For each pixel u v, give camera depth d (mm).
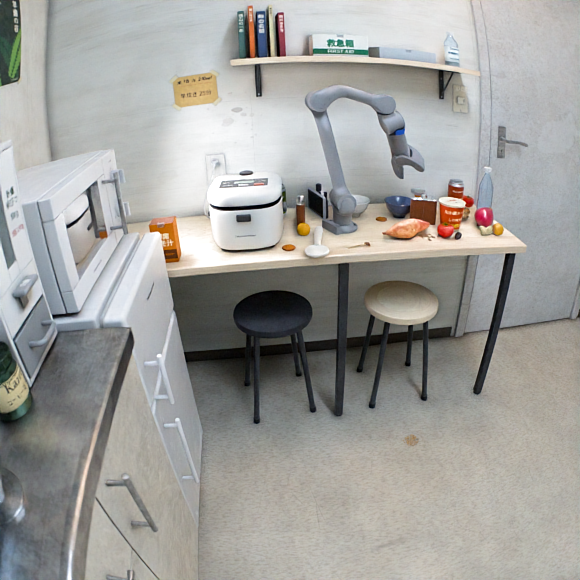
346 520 1282
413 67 1429
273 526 1276
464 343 2057
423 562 1098
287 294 1673
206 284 1837
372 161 1626
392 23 1325
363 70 1431
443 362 1945
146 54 1317
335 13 1299
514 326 2149
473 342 2058
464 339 2085
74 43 1223
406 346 2068
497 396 1714
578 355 1873
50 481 469
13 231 598
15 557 341
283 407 1760
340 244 1373
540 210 1791
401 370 1919
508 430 1536
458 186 1576
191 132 1503
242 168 1597
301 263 1304
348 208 1389
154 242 1119
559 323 2137
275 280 1860
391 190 1695
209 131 1509
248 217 1269
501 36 1327
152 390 954
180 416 1227
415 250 1320
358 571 1105
